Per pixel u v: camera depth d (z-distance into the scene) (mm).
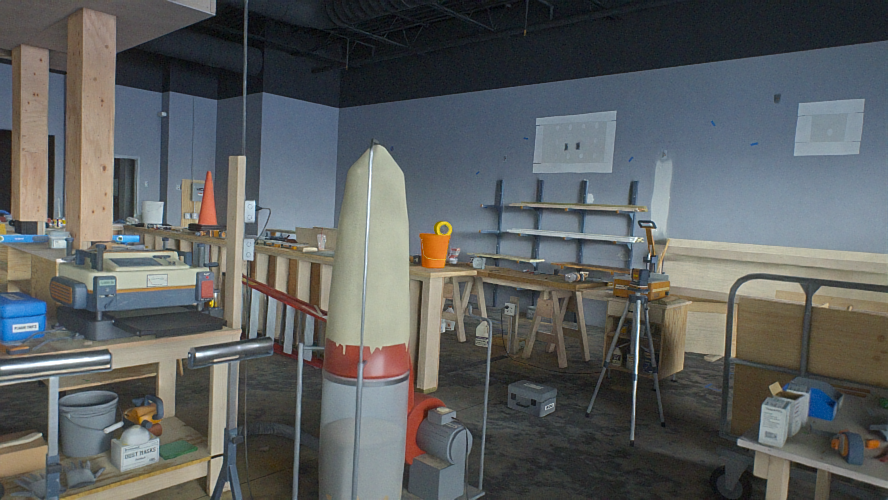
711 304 6330
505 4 8539
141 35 4854
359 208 2237
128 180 11684
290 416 3837
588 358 5823
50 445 1851
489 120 8934
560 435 3777
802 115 6144
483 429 2736
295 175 10828
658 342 4885
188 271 2646
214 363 2081
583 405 4416
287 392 4320
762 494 3100
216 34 11074
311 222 11189
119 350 2386
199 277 2658
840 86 5916
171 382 3171
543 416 4120
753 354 2999
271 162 10432
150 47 8573
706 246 6695
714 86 6731
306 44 10748
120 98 10348
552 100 8182
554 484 3076
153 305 2543
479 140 9072
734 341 6134
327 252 5676
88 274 2368
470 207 9213
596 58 7721
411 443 2656
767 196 6377
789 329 2872
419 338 4670
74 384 3856
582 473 3230
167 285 2579
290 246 5795
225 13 9892
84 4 4130
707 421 4215
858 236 5833
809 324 2794
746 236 6525
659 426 4053
